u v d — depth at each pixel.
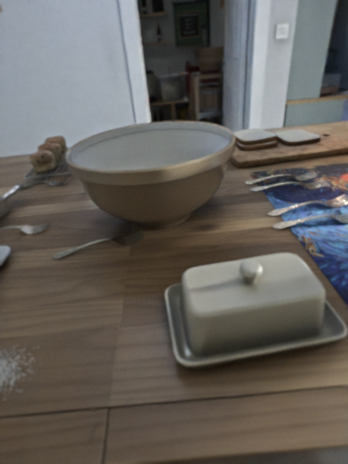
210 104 3.421
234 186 0.632
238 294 0.280
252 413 0.245
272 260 0.318
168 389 0.269
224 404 0.253
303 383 0.262
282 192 0.585
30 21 1.860
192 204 0.438
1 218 0.604
